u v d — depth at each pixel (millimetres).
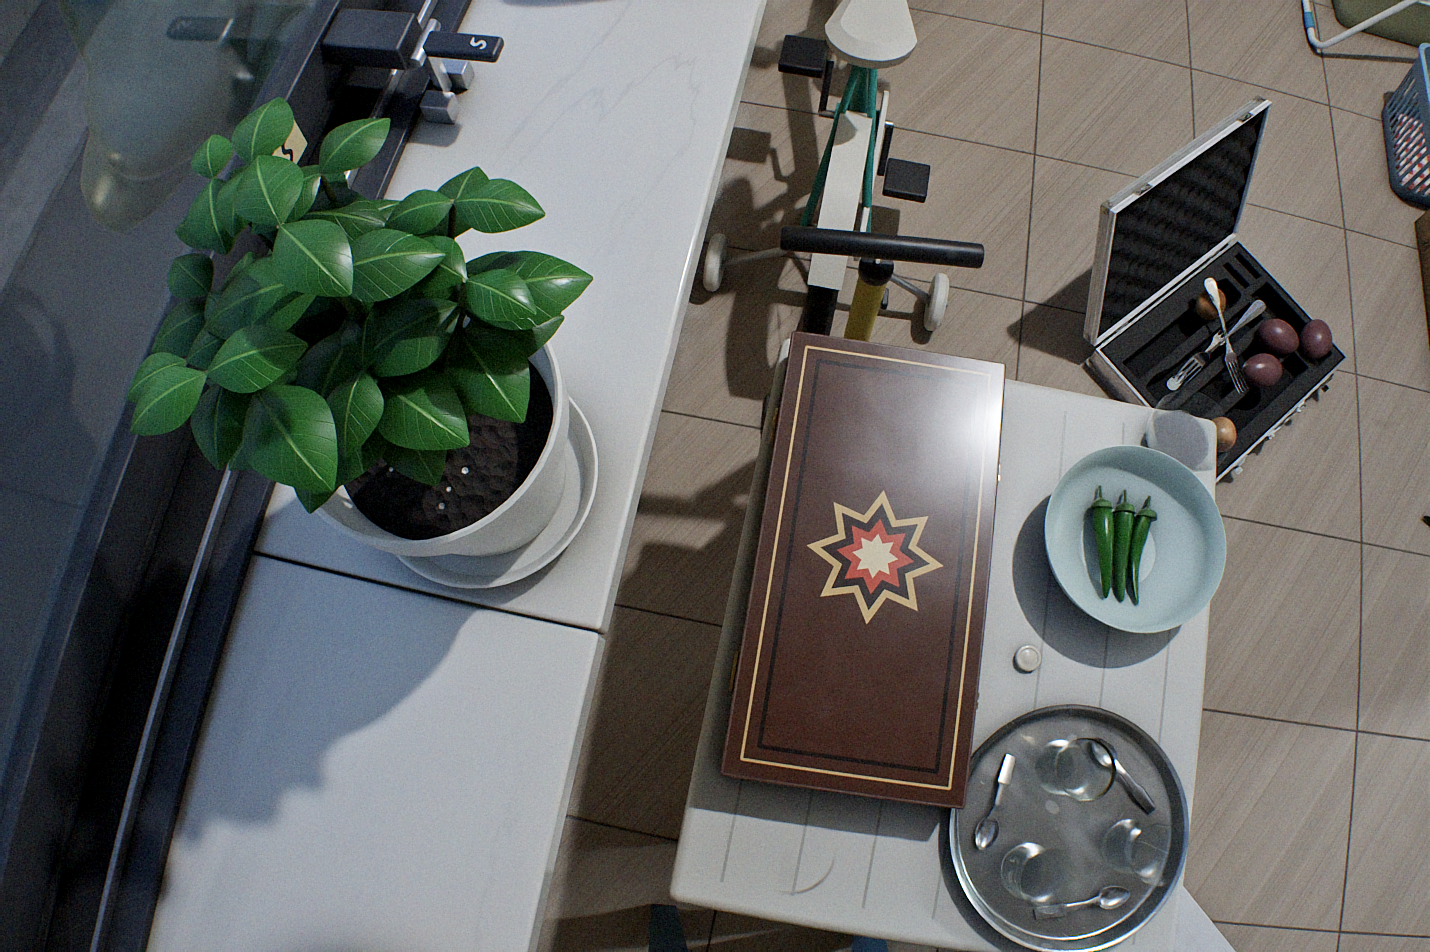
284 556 462
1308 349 1441
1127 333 1472
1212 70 1735
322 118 517
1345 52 1770
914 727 816
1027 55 1731
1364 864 1251
